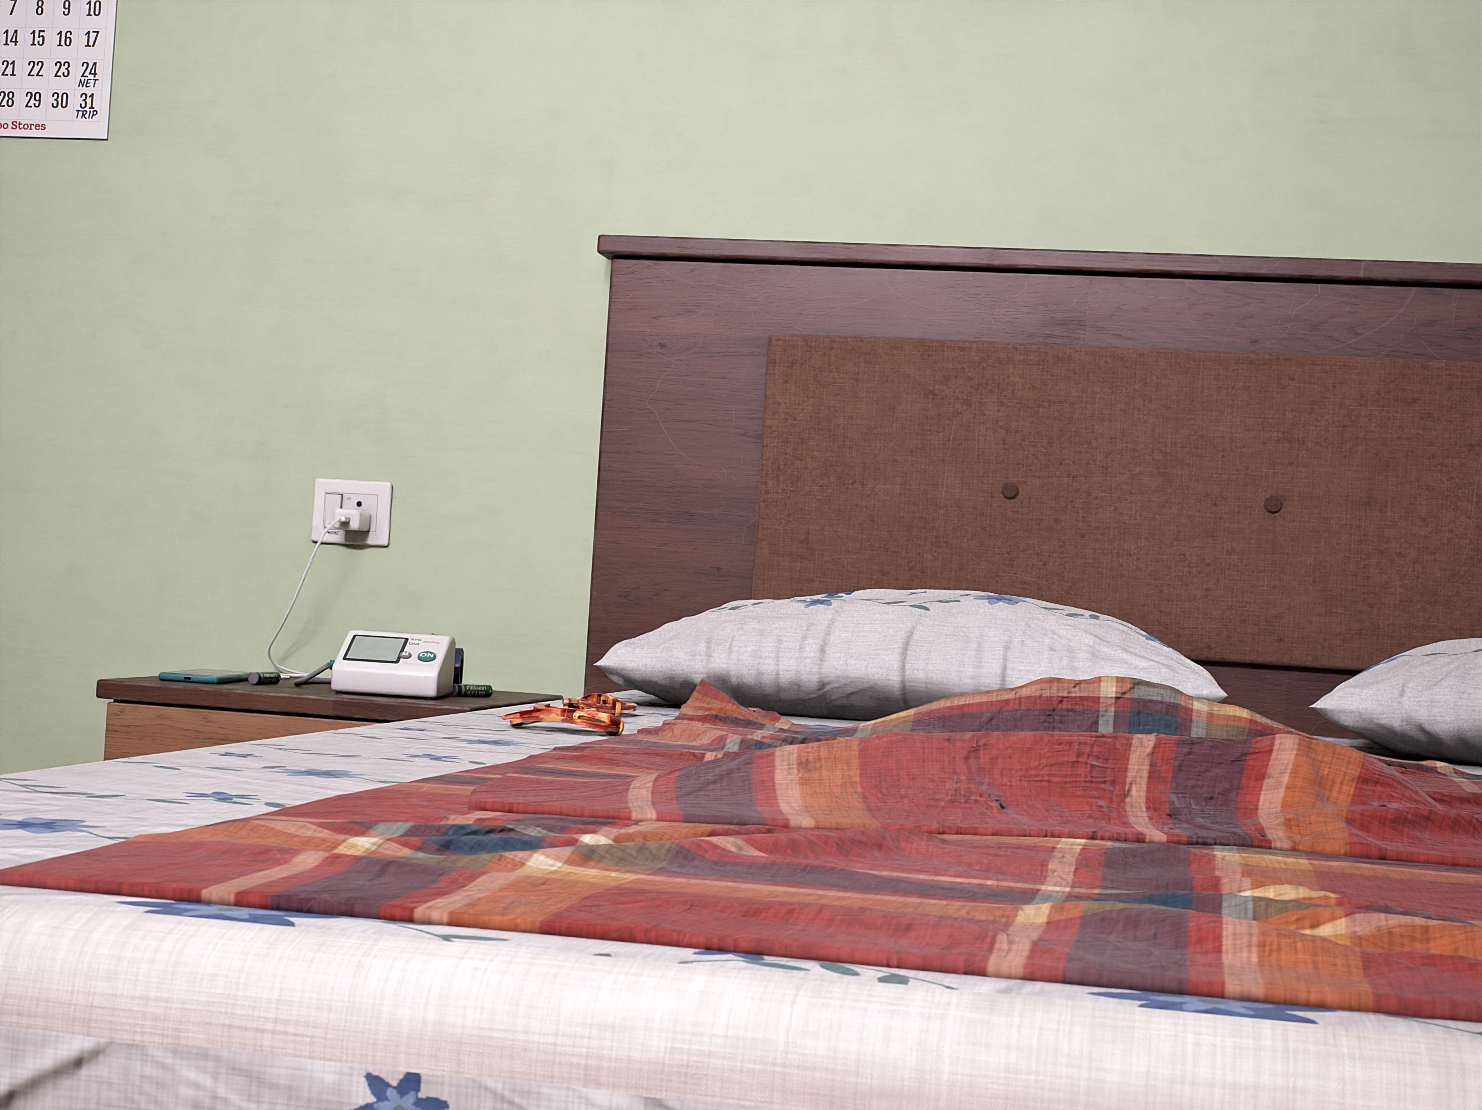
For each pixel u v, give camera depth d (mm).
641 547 2848
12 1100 759
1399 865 1177
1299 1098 685
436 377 2964
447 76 2974
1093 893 977
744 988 733
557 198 2941
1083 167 2815
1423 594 2652
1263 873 1089
